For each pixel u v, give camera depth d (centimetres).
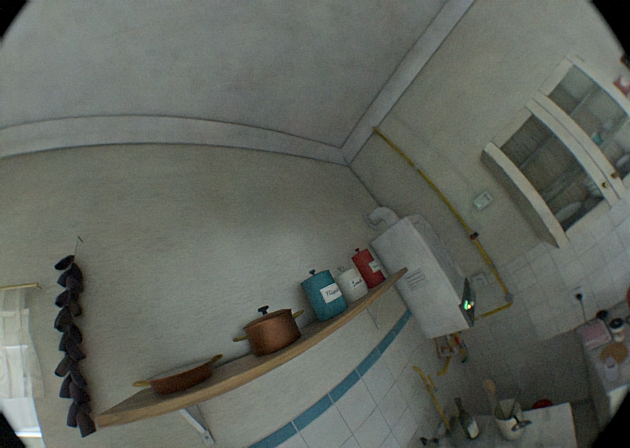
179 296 40.5
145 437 13.3
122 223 40.8
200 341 36.3
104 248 33.4
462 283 74.5
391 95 115.8
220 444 20.7
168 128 71.1
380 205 146.5
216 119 86.3
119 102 46.3
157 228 47.7
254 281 55.8
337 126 134.5
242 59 64.0
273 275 60.8
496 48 45.3
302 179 110.8
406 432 36.6
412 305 81.3
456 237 97.8
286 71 79.6
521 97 46.4
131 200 46.6
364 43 76.1
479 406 53.8
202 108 76.2
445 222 103.5
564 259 38.9
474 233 81.4
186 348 33.3
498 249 74.6
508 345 61.1
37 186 21.0
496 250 75.6
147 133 64.1
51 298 16.0
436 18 60.3
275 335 33.0
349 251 89.4
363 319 66.5
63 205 28.0
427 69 88.8
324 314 46.4
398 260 87.6
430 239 83.4
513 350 57.3
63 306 16.0
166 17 30.4
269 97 90.2
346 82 99.9
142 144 62.5
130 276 34.9
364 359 54.2
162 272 41.4
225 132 93.2
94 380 14.5
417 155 113.6
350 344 56.5
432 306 72.1
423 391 52.2
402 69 98.3
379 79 105.0
